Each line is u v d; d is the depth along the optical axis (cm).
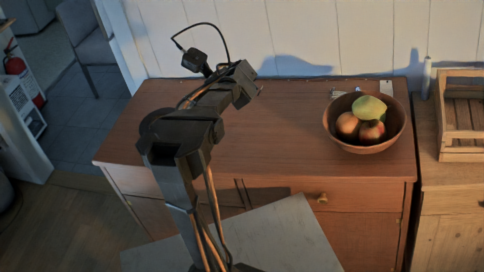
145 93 127.3
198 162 50.5
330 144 101.0
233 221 89.4
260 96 120.2
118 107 249.6
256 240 84.6
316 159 97.3
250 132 107.7
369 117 95.5
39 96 242.3
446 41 114.0
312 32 117.9
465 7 107.1
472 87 114.2
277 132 106.7
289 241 83.7
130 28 124.4
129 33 125.1
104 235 167.2
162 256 82.0
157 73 134.5
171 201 52.3
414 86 124.6
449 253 113.7
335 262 78.2
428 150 102.9
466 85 114.6
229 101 68.9
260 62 126.4
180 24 121.7
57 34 355.9
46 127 238.1
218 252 54.8
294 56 123.5
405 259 138.9
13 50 233.8
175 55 129.0
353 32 116.2
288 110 113.6
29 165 186.4
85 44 235.4
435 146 103.7
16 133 178.6
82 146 220.5
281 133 106.2
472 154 95.6
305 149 100.5
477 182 91.8
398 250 111.5
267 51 123.6
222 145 104.5
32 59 320.2
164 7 118.9
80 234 167.5
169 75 134.3
